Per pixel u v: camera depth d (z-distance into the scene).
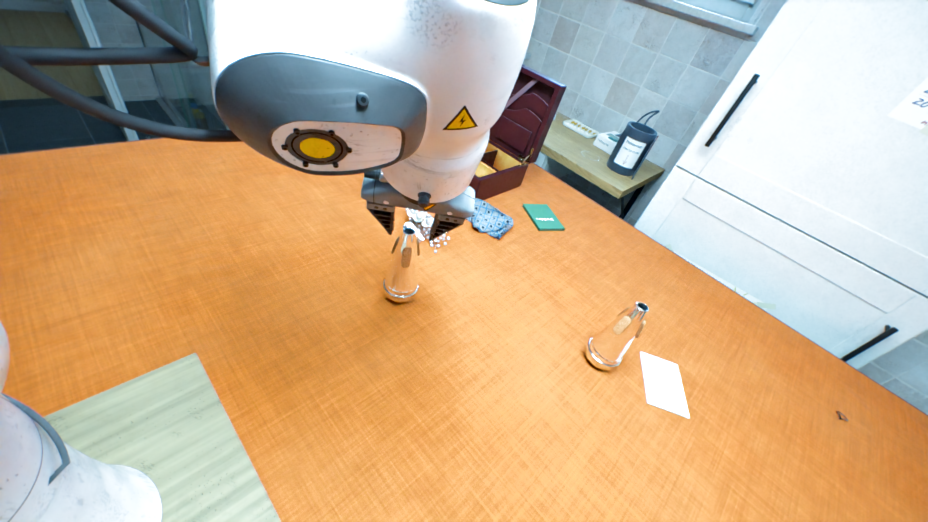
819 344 0.870
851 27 0.668
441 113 0.216
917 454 0.633
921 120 0.650
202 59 0.195
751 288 0.929
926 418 0.705
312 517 0.378
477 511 0.416
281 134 0.188
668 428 0.555
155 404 0.411
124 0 0.153
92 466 0.285
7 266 0.500
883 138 0.688
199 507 0.355
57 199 0.606
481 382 0.539
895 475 0.589
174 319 0.500
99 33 2.165
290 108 0.174
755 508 0.495
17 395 0.396
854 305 0.801
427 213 0.819
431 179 0.282
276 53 0.165
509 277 0.725
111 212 0.612
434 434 0.468
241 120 0.184
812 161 0.767
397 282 0.572
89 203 0.615
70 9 1.859
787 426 0.611
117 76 2.329
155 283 0.534
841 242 0.778
